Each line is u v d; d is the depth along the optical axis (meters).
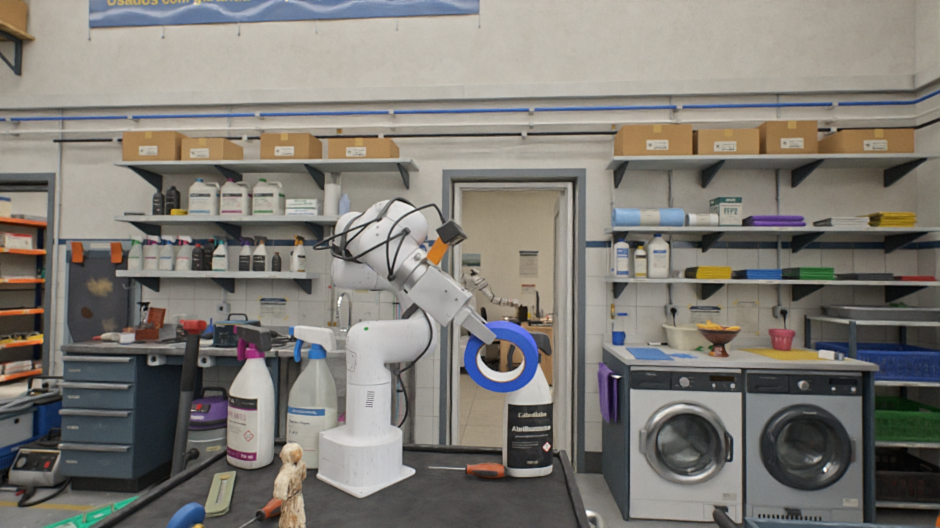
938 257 2.877
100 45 3.529
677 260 3.144
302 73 3.393
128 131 3.152
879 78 3.011
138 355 2.785
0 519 2.489
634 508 2.552
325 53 3.383
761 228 2.786
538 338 0.871
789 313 3.077
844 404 2.476
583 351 3.173
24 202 6.019
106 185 3.496
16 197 5.921
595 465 3.154
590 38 3.229
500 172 3.250
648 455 2.518
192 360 1.317
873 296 3.037
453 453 0.958
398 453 0.831
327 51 3.382
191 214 3.168
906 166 2.870
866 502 2.457
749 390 2.511
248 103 3.369
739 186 3.123
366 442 0.804
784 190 3.099
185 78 3.466
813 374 2.492
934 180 2.908
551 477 0.848
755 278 2.818
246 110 3.421
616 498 2.711
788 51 3.119
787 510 2.470
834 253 3.063
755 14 3.143
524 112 3.254
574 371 3.303
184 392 1.300
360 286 0.974
